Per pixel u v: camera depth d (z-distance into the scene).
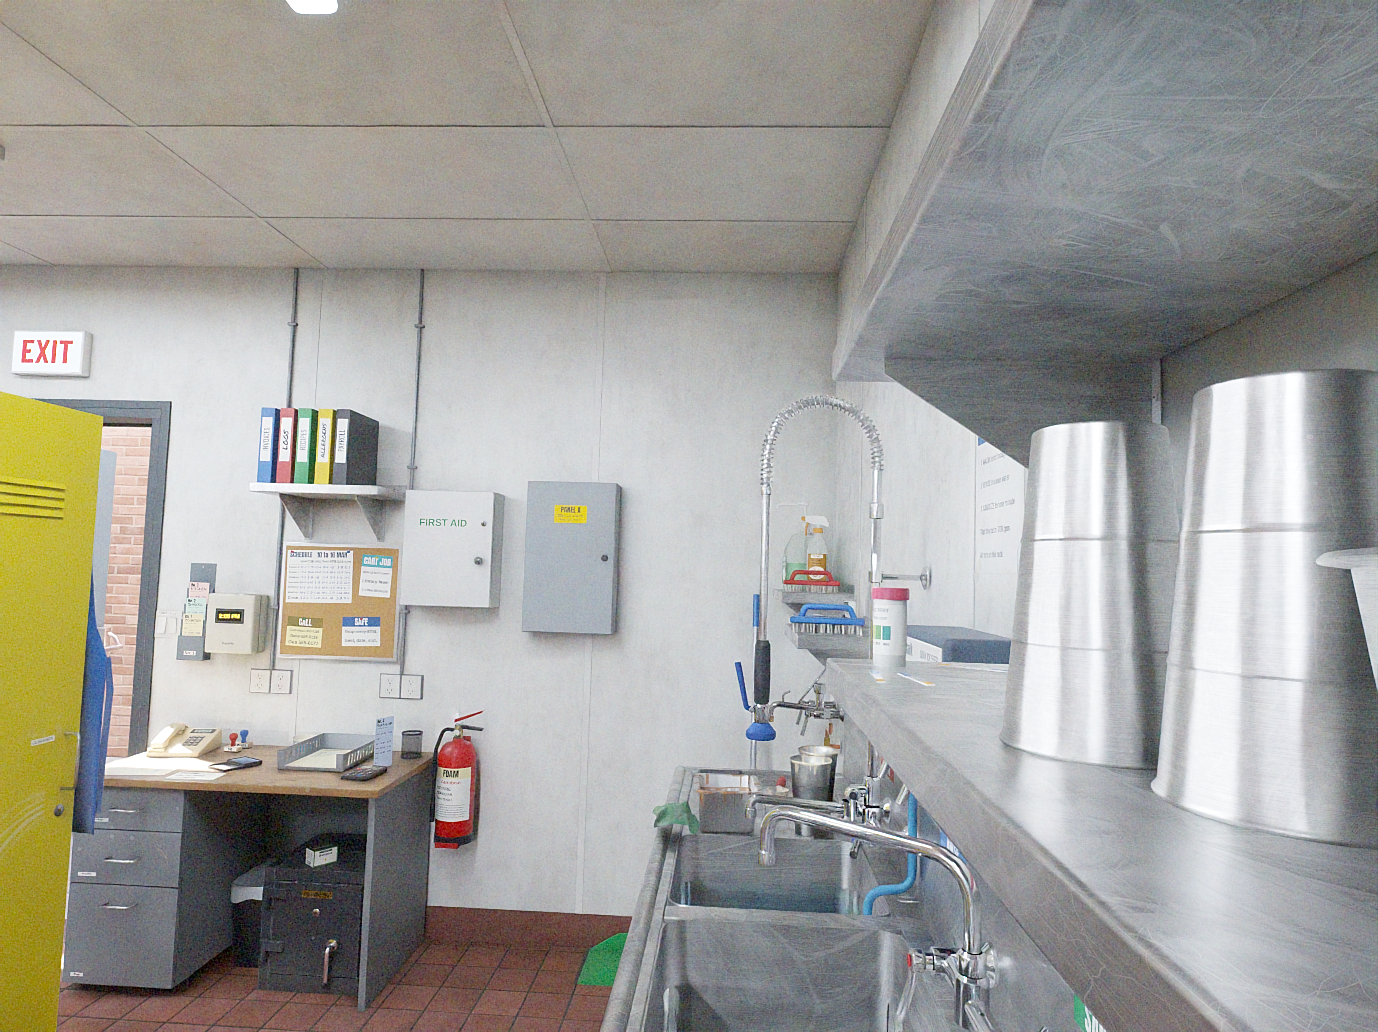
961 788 0.365
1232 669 0.315
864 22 1.827
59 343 3.468
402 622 3.346
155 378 3.485
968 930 0.959
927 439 1.720
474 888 3.277
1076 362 0.793
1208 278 0.568
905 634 0.817
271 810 3.296
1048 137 0.394
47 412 1.848
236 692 3.378
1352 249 0.513
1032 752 0.422
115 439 6.202
